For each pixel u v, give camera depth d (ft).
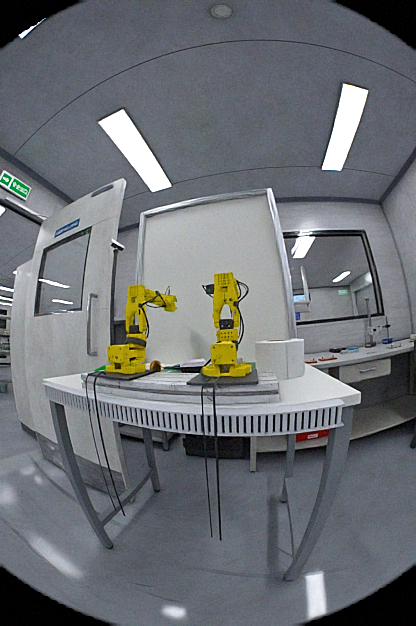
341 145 3.264
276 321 3.005
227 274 1.653
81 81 1.455
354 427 3.599
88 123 2.599
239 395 1.132
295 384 1.395
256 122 3.153
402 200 3.841
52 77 1.007
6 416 4.313
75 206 3.676
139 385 1.279
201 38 1.066
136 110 2.633
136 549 1.222
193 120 3.129
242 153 4.193
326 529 1.284
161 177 4.924
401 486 1.290
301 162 4.285
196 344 3.255
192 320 3.330
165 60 1.518
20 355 4.196
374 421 3.476
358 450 3.143
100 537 1.127
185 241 3.584
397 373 4.372
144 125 3.094
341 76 1.316
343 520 1.318
